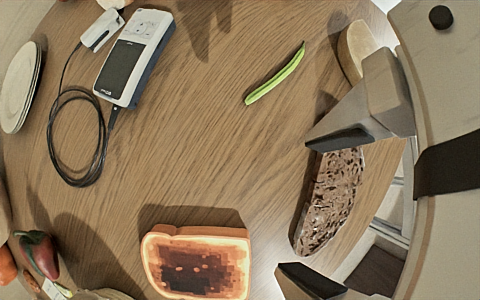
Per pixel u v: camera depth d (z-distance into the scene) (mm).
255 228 166
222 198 168
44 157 151
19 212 123
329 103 188
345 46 177
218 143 174
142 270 147
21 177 137
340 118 53
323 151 72
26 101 137
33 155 148
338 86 192
